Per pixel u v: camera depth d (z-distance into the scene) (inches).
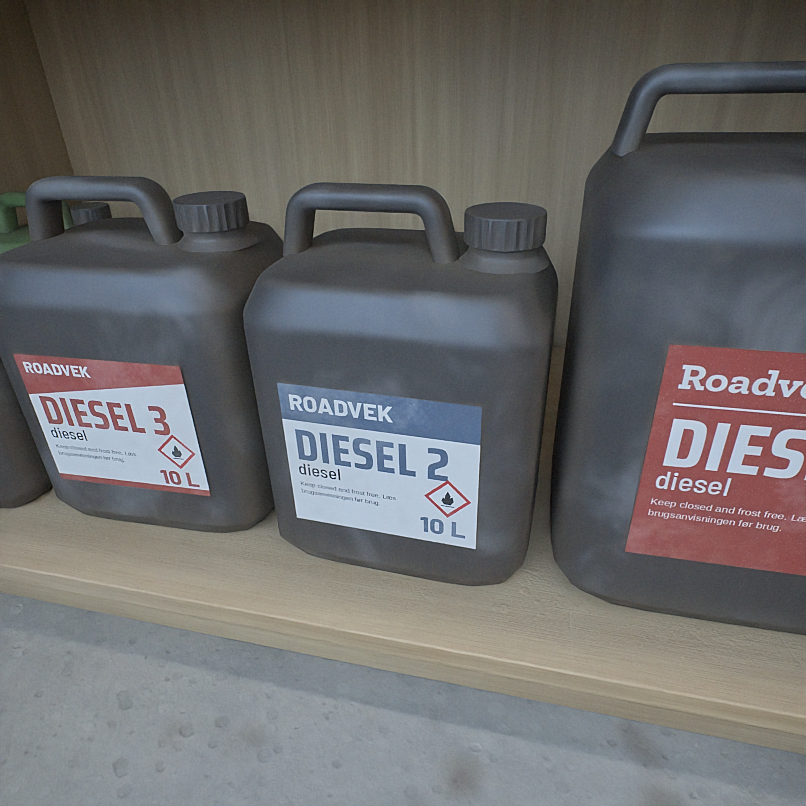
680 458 15.22
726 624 18.26
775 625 17.29
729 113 28.16
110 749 19.25
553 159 30.91
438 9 28.85
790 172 12.48
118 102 34.86
